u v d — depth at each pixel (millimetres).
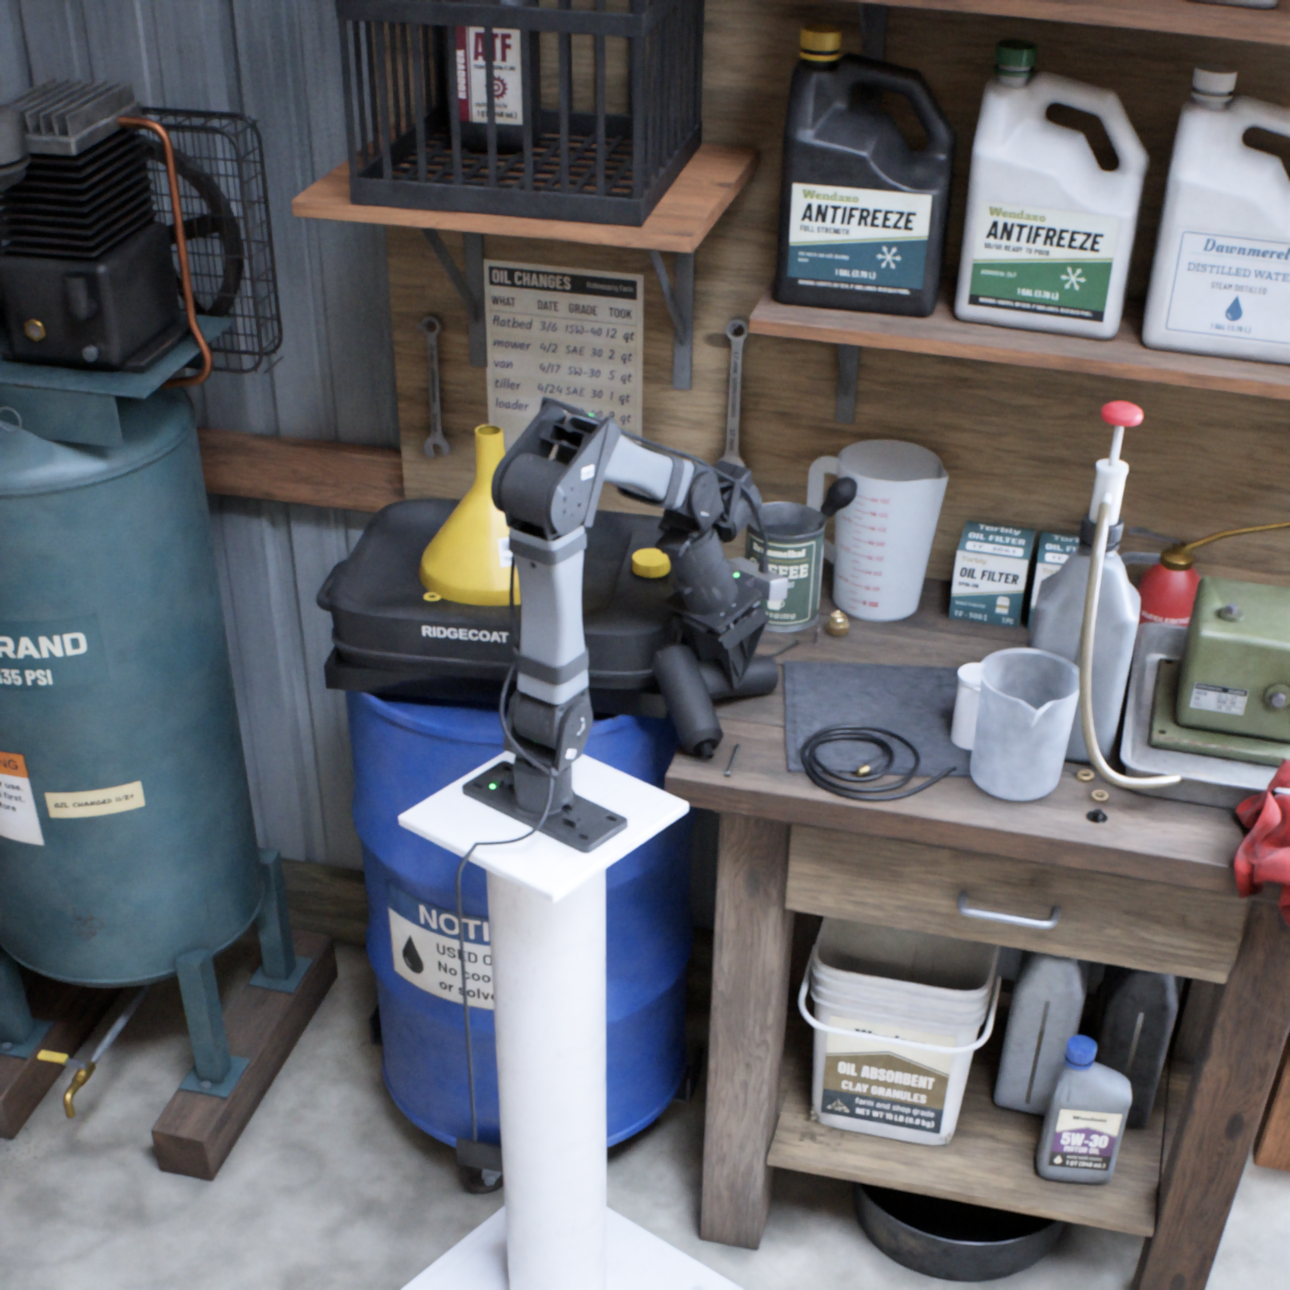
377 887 2571
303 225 2489
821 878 2284
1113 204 2028
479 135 2169
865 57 2031
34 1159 2898
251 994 3062
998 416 2379
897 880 2258
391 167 2010
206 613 2509
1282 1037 2293
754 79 2177
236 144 2190
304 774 3139
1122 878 2177
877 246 2113
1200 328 2078
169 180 2135
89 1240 2776
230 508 2812
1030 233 2064
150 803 2569
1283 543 2395
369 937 2726
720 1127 2634
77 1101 2997
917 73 2026
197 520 2432
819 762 2181
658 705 2296
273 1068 3026
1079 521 2445
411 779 2367
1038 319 2126
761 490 2528
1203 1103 2392
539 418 1861
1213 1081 2365
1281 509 2366
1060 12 1857
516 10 1871
